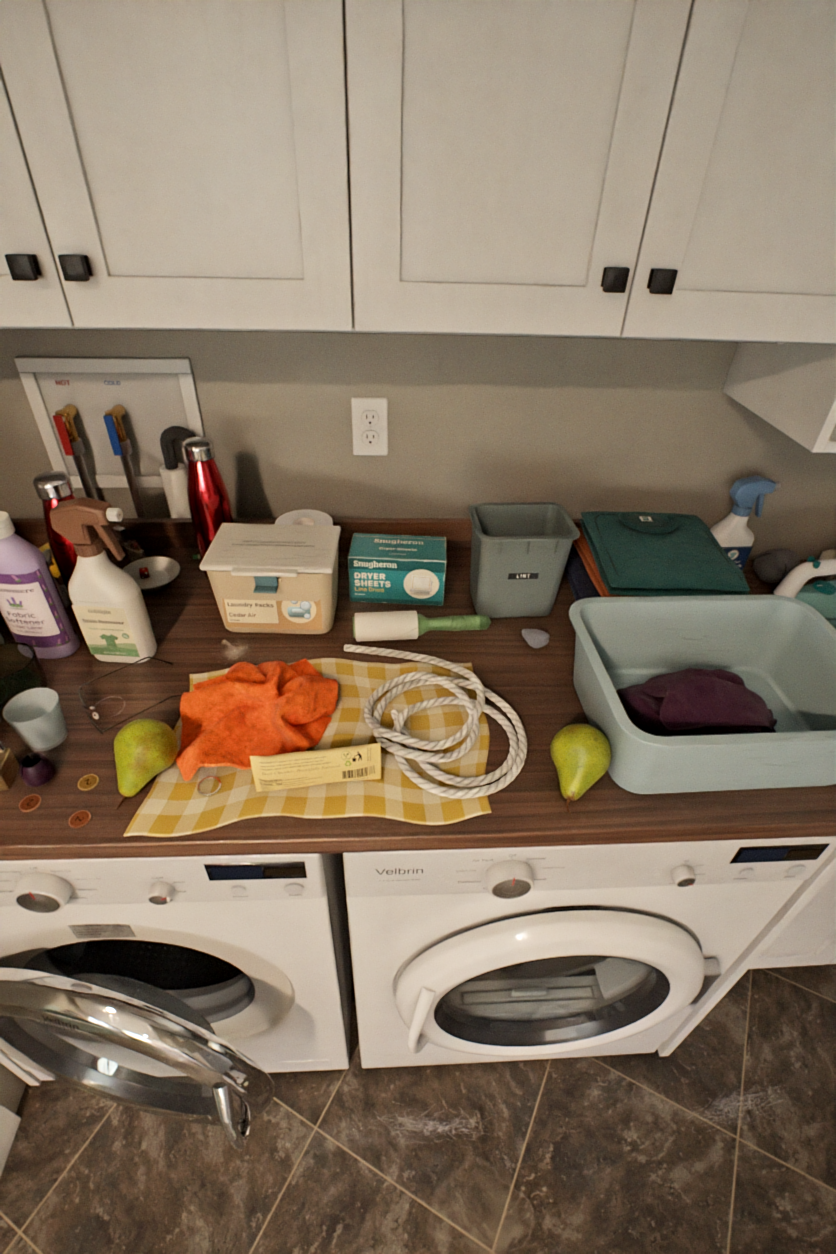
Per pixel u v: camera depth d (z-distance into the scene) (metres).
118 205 0.673
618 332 0.778
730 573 0.990
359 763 0.746
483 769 0.791
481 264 0.729
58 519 0.795
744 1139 1.270
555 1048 1.161
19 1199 1.160
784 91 0.637
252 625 0.981
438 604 1.079
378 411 1.147
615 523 1.120
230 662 0.946
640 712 0.835
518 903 0.879
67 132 0.624
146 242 0.697
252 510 1.270
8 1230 1.125
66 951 1.171
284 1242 1.128
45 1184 1.180
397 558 1.025
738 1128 1.285
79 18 0.576
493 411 1.163
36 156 0.635
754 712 0.787
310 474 1.226
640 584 0.964
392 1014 1.132
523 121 0.644
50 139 0.627
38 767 0.736
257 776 0.733
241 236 0.698
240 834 0.707
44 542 1.189
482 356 1.098
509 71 0.618
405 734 0.822
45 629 0.900
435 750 0.815
